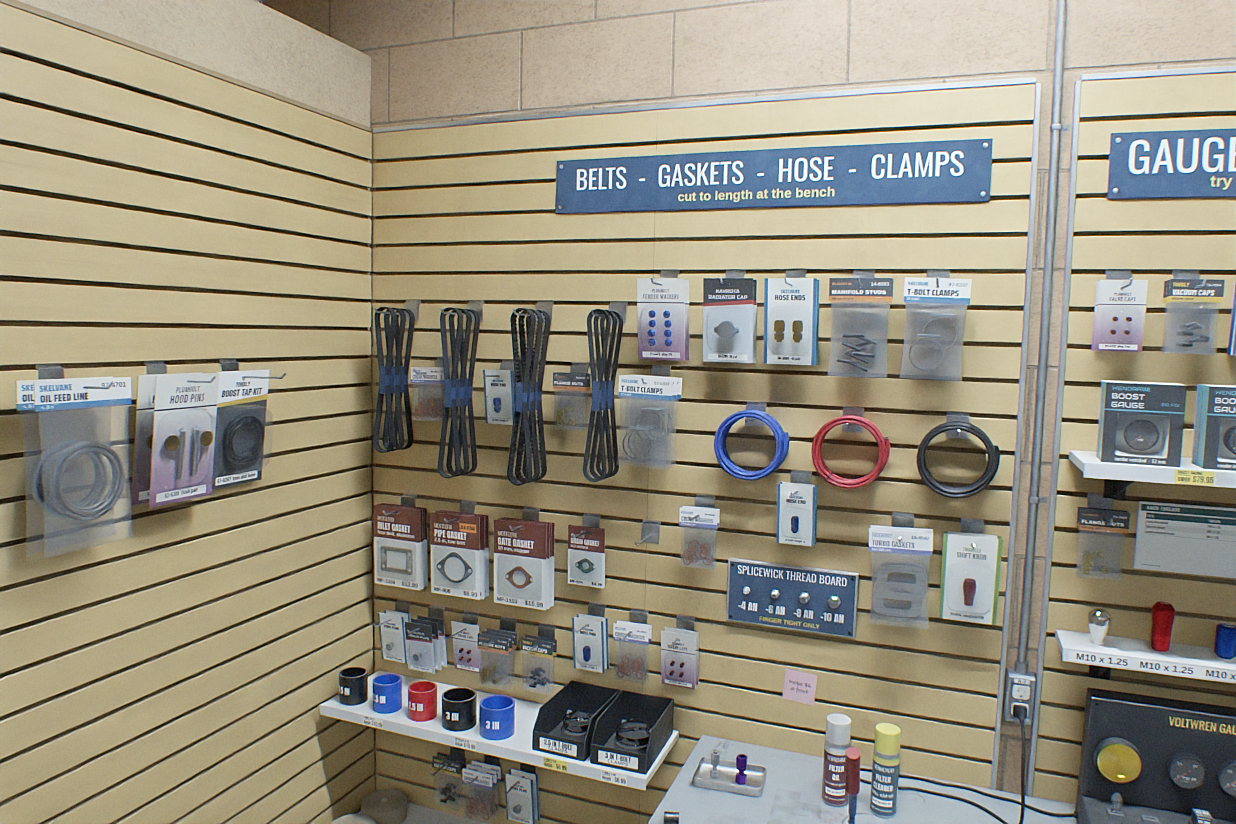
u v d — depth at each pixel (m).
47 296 1.449
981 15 1.719
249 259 1.896
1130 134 1.617
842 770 1.715
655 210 1.982
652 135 1.975
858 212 1.820
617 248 2.027
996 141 1.710
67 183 1.470
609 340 2.052
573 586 2.136
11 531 1.409
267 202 1.921
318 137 2.064
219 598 1.863
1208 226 1.585
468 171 2.160
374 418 2.322
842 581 1.876
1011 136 1.699
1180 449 1.483
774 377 1.912
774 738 1.973
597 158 2.029
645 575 2.072
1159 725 1.583
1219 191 1.570
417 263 2.235
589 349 1.937
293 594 2.067
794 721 1.952
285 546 2.041
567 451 2.114
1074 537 1.710
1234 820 1.546
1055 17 1.670
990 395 1.750
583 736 1.977
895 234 1.807
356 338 2.244
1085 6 1.648
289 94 1.989
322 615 2.171
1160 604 1.595
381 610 2.361
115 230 1.565
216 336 1.805
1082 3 1.650
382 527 2.267
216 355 1.808
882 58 1.796
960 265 1.753
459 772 2.237
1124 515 1.624
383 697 2.102
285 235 1.980
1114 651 1.607
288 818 2.081
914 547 1.757
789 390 1.902
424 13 2.196
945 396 1.782
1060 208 1.693
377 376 2.308
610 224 2.029
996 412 1.748
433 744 2.331
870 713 1.887
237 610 1.898
